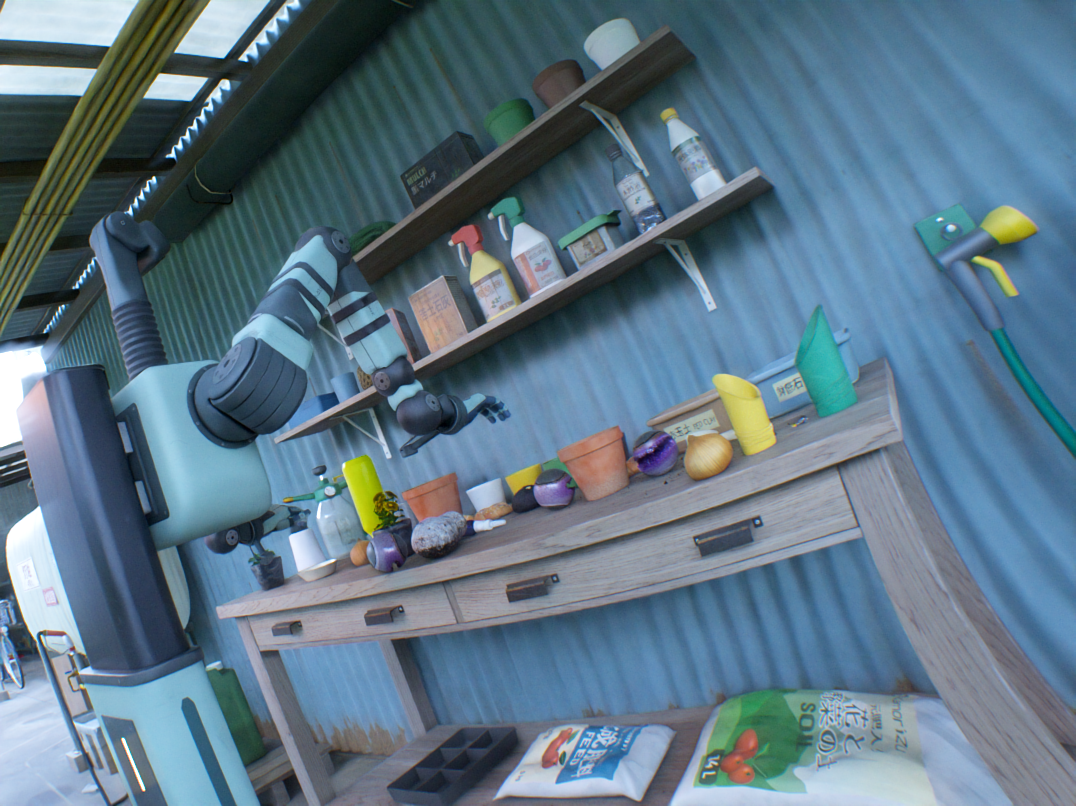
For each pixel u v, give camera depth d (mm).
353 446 2054
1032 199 826
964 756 738
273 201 2248
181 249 2708
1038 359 827
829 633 1060
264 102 1965
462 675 1804
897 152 943
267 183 2259
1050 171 805
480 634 1750
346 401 1760
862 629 1016
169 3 1444
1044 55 805
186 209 2355
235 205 2417
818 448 667
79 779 2679
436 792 1364
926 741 755
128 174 2516
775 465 708
